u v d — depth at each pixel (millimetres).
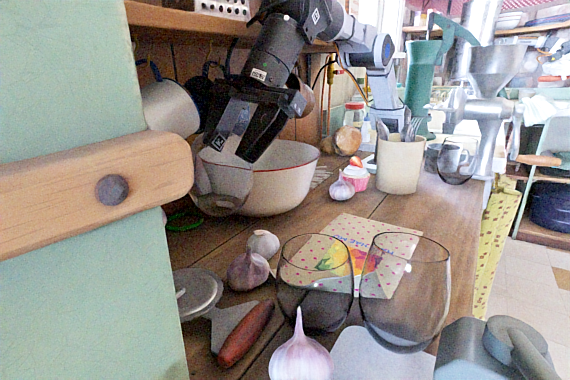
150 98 403
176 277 405
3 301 86
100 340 110
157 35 416
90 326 106
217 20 393
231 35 420
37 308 92
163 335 134
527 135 2488
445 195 733
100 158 83
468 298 413
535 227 2235
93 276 104
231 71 744
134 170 91
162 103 408
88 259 101
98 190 82
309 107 737
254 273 410
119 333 116
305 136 1118
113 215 88
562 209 2123
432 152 864
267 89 388
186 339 354
